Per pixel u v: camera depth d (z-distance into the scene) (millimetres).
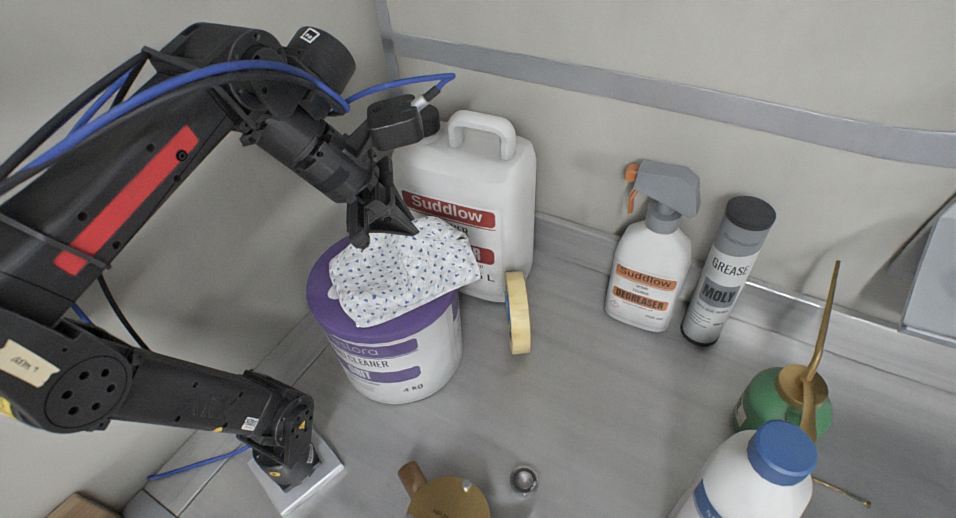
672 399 676
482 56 695
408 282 594
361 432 673
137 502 626
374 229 540
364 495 617
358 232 465
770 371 606
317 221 771
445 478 563
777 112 549
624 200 737
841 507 569
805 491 388
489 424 669
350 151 480
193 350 646
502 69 692
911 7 447
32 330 282
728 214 579
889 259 593
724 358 713
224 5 531
